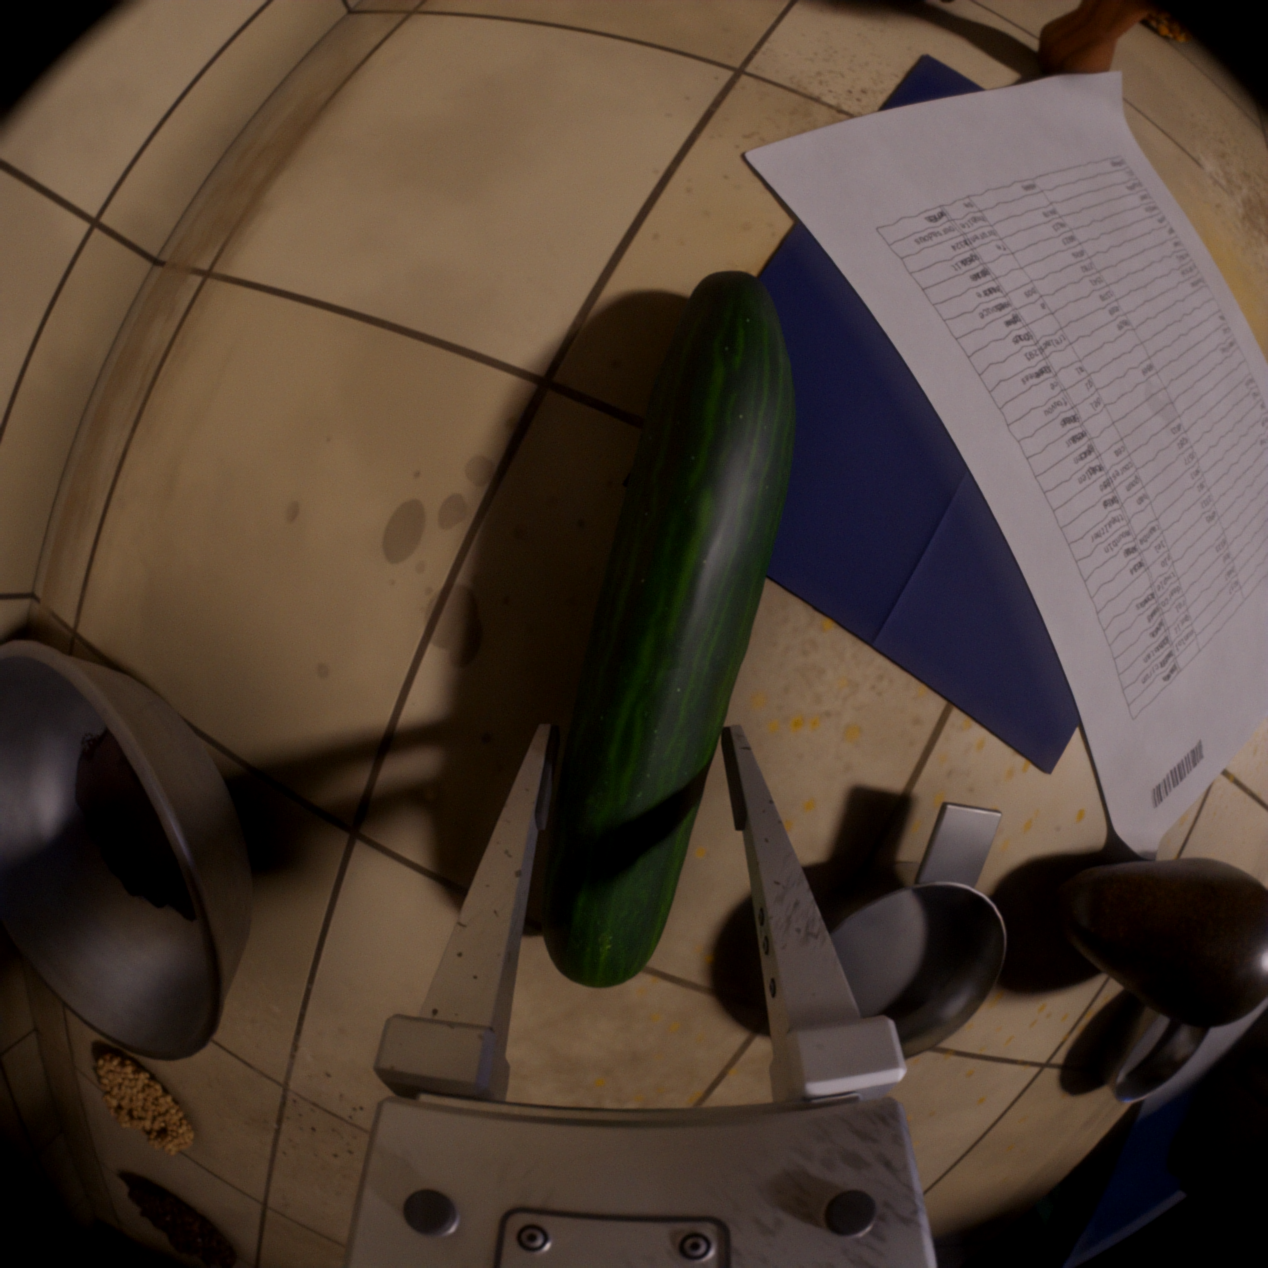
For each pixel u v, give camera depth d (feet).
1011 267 0.505
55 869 0.477
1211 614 0.529
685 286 0.520
